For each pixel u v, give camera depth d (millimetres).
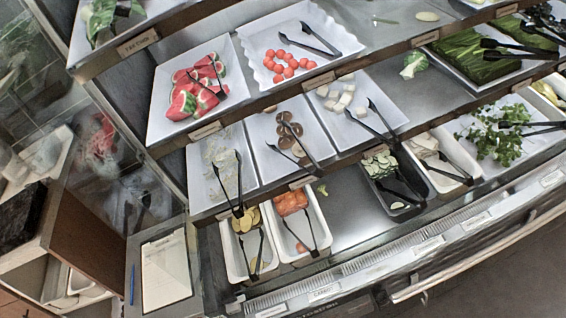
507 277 1202
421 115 885
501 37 948
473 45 933
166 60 1106
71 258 999
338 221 1085
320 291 931
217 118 774
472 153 1070
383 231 1008
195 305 827
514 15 1022
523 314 1083
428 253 899
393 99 963
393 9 895
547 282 1117
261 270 943
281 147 952
